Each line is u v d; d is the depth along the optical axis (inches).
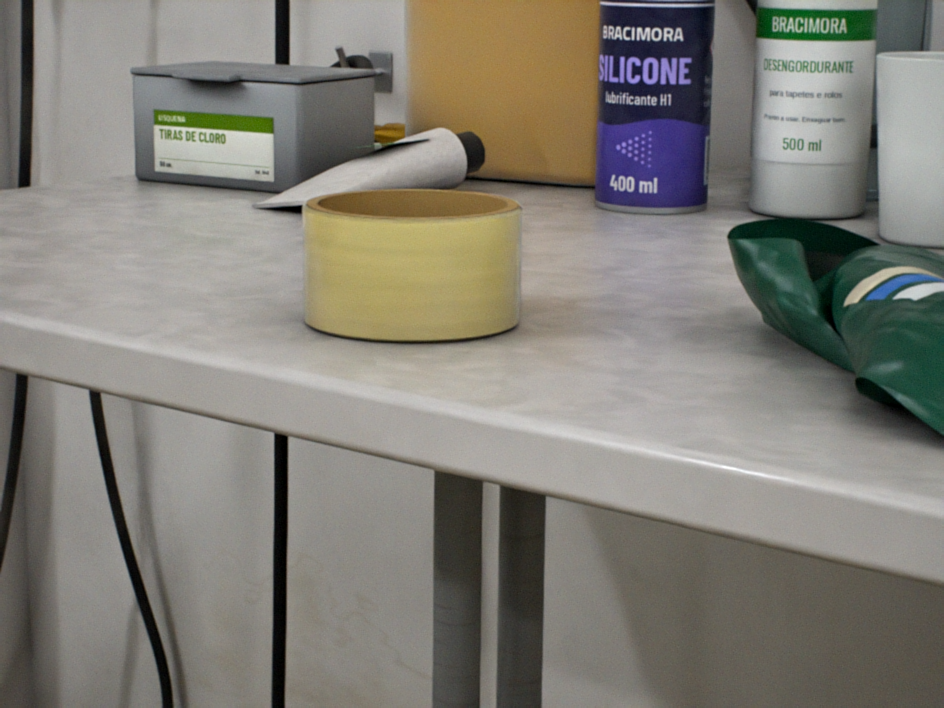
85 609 72.73
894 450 22.29
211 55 63.41
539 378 25.73
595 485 23.03
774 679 53.63
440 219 27.46
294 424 26.09
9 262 34.30
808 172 40.32
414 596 61.81
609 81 41.13
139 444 69.10
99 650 72.62
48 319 29.32
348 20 59.38
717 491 21.94
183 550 68.57
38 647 75.01
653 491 22.51
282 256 35.28
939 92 36.08
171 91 44.77
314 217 28.17
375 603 62.97
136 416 68.94
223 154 44.33
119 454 69.90
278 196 41.64
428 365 26.44
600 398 24.65
